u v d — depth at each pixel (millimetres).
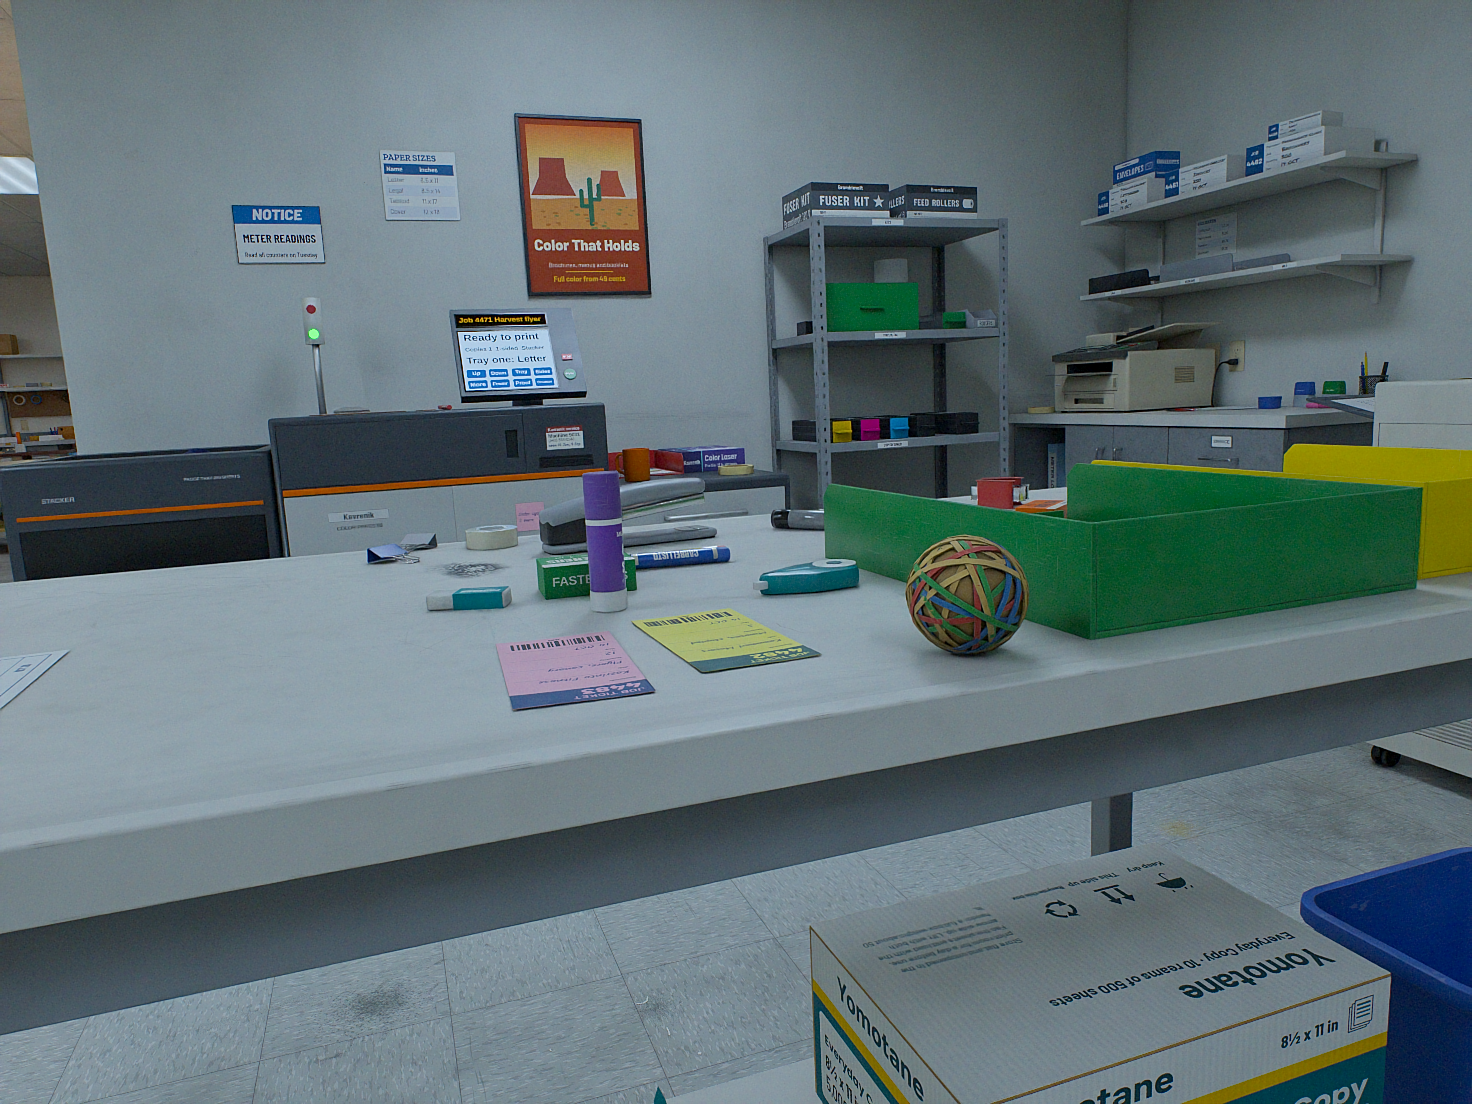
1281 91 3497
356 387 3332
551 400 3554
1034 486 4250
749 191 3696
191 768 419
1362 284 3284
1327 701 614
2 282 11179
